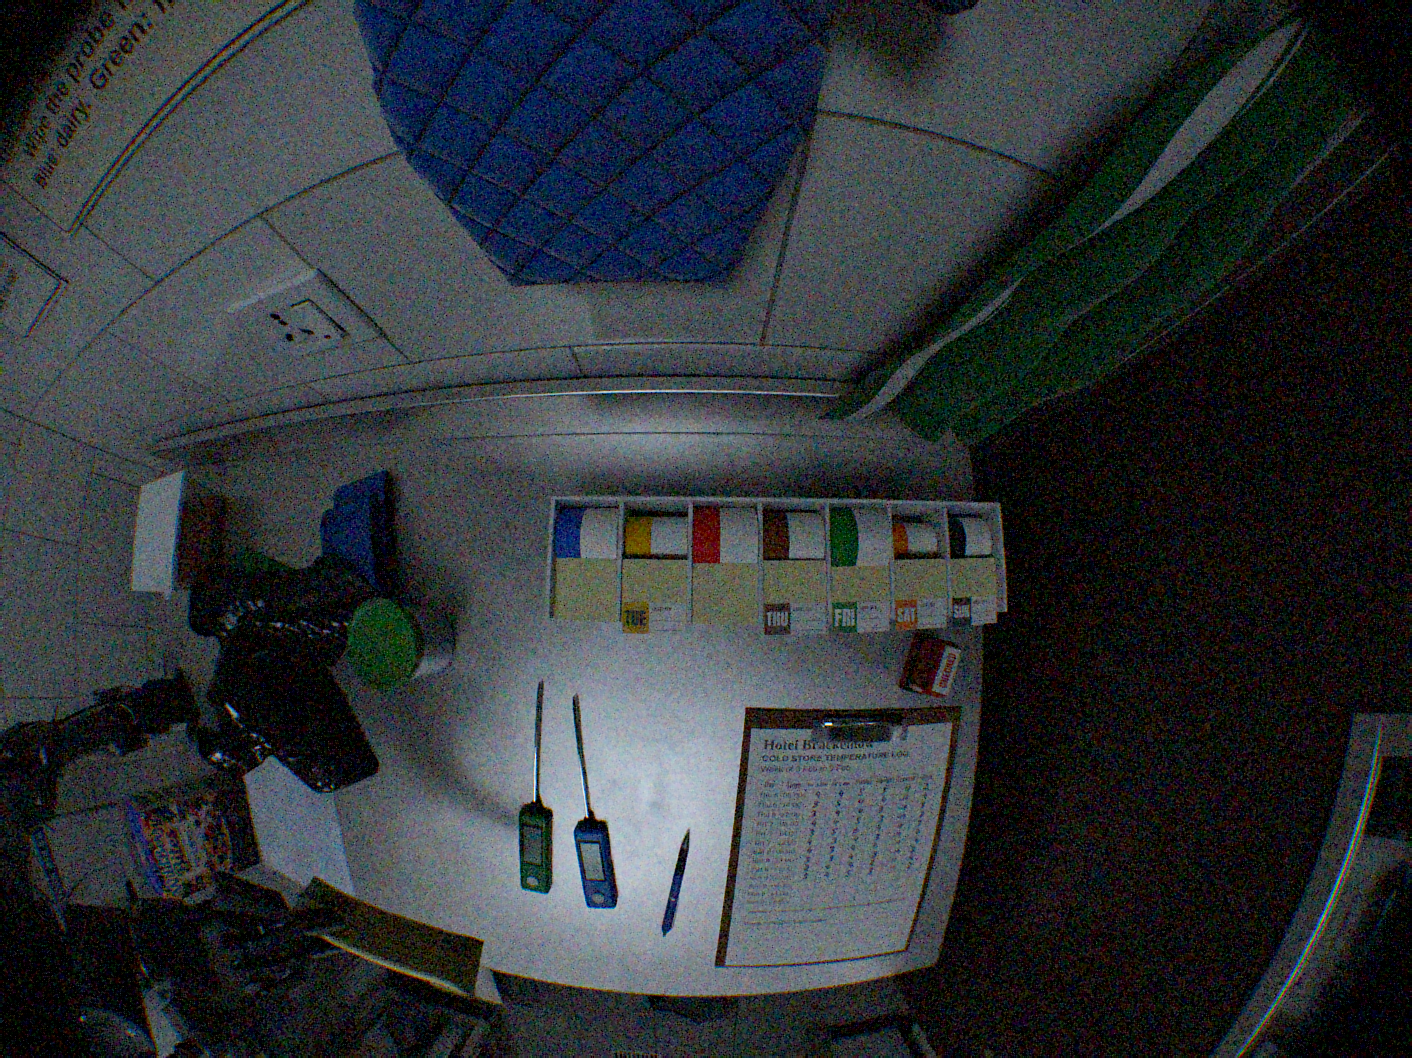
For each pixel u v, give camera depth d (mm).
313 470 445
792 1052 930
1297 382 99
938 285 241
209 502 411
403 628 329
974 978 305
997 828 389
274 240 161
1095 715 291
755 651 407
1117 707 265
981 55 88
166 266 131
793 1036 954
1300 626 100
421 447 447
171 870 177
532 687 401
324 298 217
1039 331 186
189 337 210
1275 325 108
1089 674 311
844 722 382
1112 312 155
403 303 254
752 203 147
